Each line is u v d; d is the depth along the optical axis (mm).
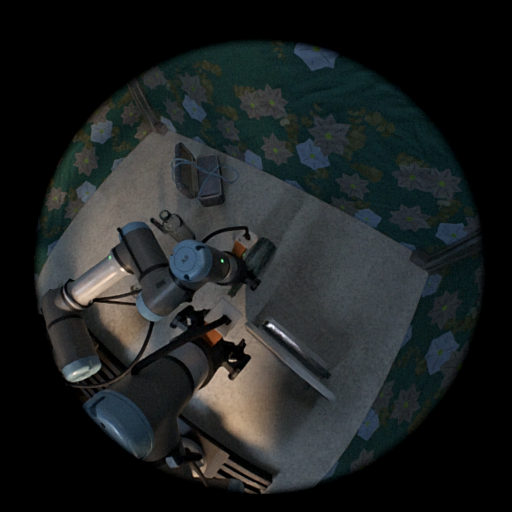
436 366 362
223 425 490
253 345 545
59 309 303
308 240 623
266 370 526
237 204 669
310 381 353
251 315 568
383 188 476
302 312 564
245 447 472
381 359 518
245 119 534
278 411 496
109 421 107
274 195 673
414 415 333
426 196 416
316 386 350
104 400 119
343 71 297
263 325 433
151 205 685
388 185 460
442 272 511
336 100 358
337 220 638
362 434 442
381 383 501
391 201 494
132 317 579
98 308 590
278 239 628
